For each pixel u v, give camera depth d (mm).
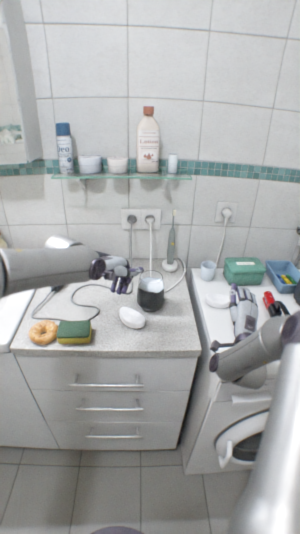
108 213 1038
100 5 666
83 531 974
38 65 741
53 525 985
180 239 1113
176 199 1016
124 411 954
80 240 1098
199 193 1004
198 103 824
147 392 883
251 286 1025
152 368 806
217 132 879
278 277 1056
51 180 953
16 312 830
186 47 730
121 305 898
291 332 361
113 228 1074
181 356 763
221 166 948
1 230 1056
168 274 1058
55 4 661
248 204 1033
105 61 745
